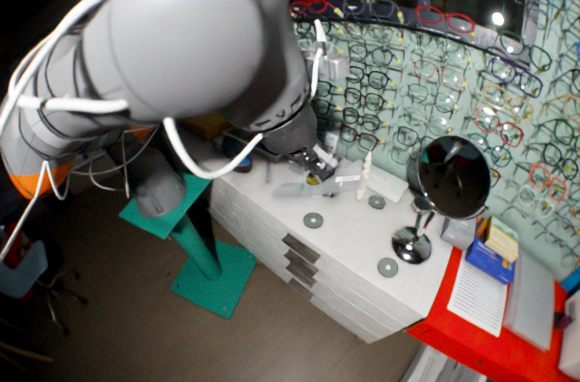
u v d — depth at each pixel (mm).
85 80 65
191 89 96
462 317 382
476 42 298
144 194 656
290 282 899
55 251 1316
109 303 1066
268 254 955
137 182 622
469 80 388
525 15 147
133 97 87
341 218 645
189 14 61
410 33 423
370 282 494
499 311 359
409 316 458
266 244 887
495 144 421
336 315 829
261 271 1325
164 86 87
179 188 763
